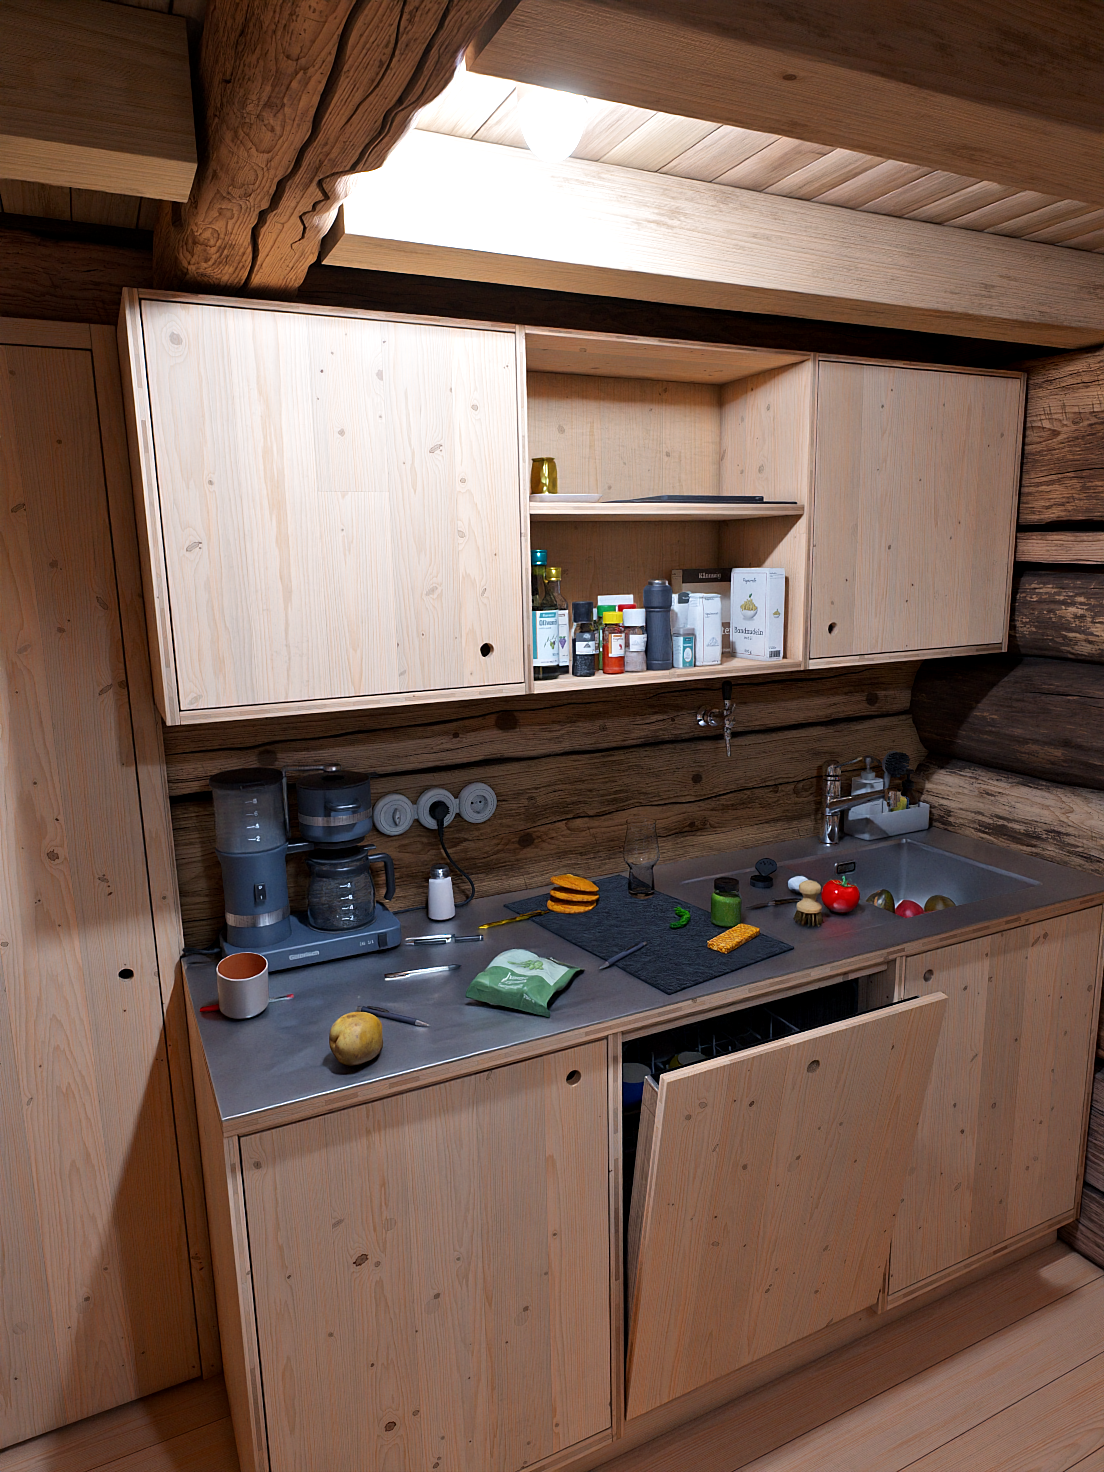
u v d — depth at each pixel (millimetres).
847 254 1554
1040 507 2112
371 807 1773
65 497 1564
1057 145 1005
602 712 2111
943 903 2213
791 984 1656
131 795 1684
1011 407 2088
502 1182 1468
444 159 1249
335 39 751
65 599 1588
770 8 791
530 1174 1489
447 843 1997
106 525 1597
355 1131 1343
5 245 1492
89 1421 1838
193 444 1380
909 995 1810
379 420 1491
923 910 2249
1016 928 1918
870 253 1574
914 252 1613
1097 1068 2149
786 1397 1855
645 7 744
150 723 1677
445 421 1538
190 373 1363
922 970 1814
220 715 1458
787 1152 1612
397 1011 1534
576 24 756
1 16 902
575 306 1927
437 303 1807
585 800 2127
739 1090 1499
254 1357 1332
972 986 1887
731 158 1344
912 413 1966
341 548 1498
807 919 1875
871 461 1939
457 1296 1466
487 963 1710
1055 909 1948
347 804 1679
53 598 1580
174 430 1366
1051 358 2058
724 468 2109
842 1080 1612
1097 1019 2094
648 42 785
